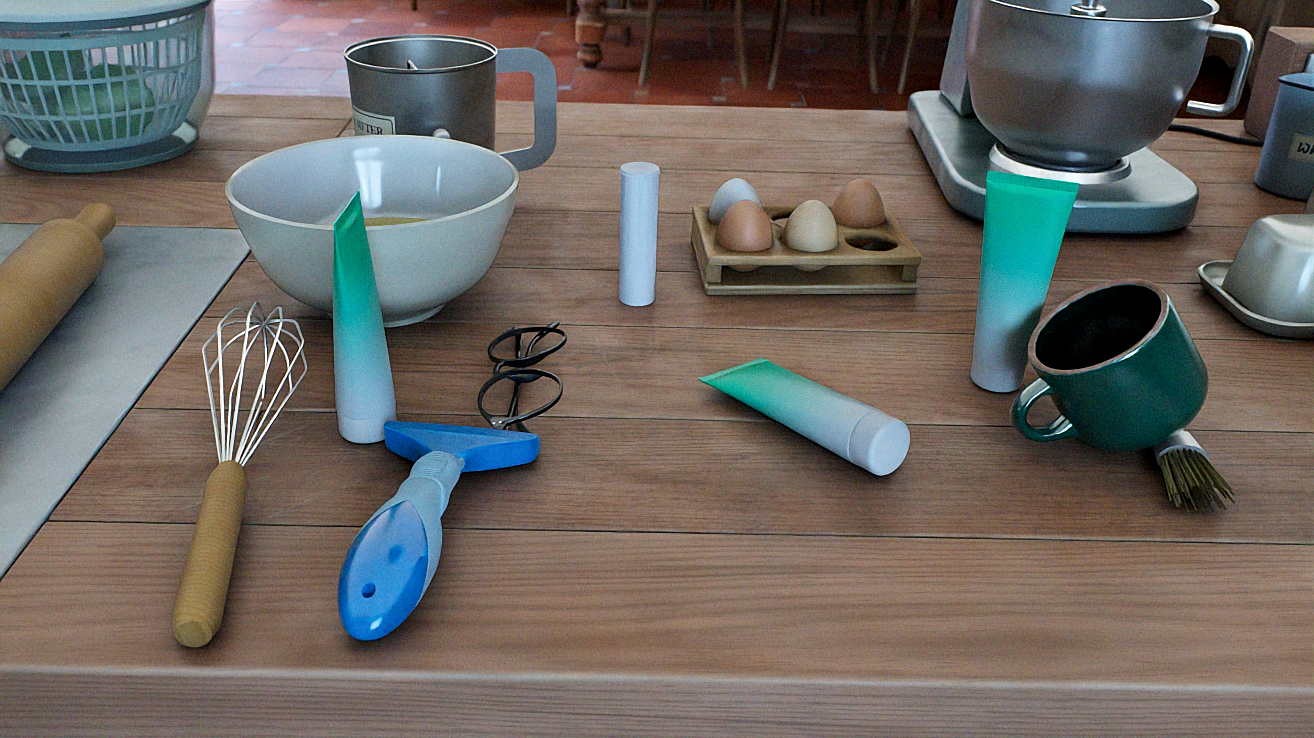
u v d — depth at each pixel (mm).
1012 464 711
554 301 896
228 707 546
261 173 872
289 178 896
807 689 544
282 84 4876
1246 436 748
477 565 610
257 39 5558
